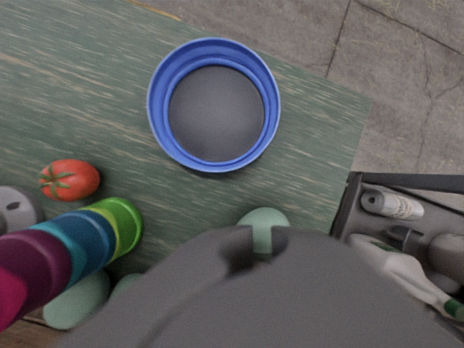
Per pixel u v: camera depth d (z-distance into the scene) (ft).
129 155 0.654
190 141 0.660
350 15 2.545
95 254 0.444
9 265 0.285
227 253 0.202
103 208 0.546
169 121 0.650
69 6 0.616
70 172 0.519
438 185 1.137
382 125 2.649
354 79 2.585
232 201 0.692
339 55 2.553
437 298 1.148
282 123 0.696
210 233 0.224
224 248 0.190
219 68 0.661
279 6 2.456
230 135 0.666
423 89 2.685
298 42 2.497
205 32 0.659
